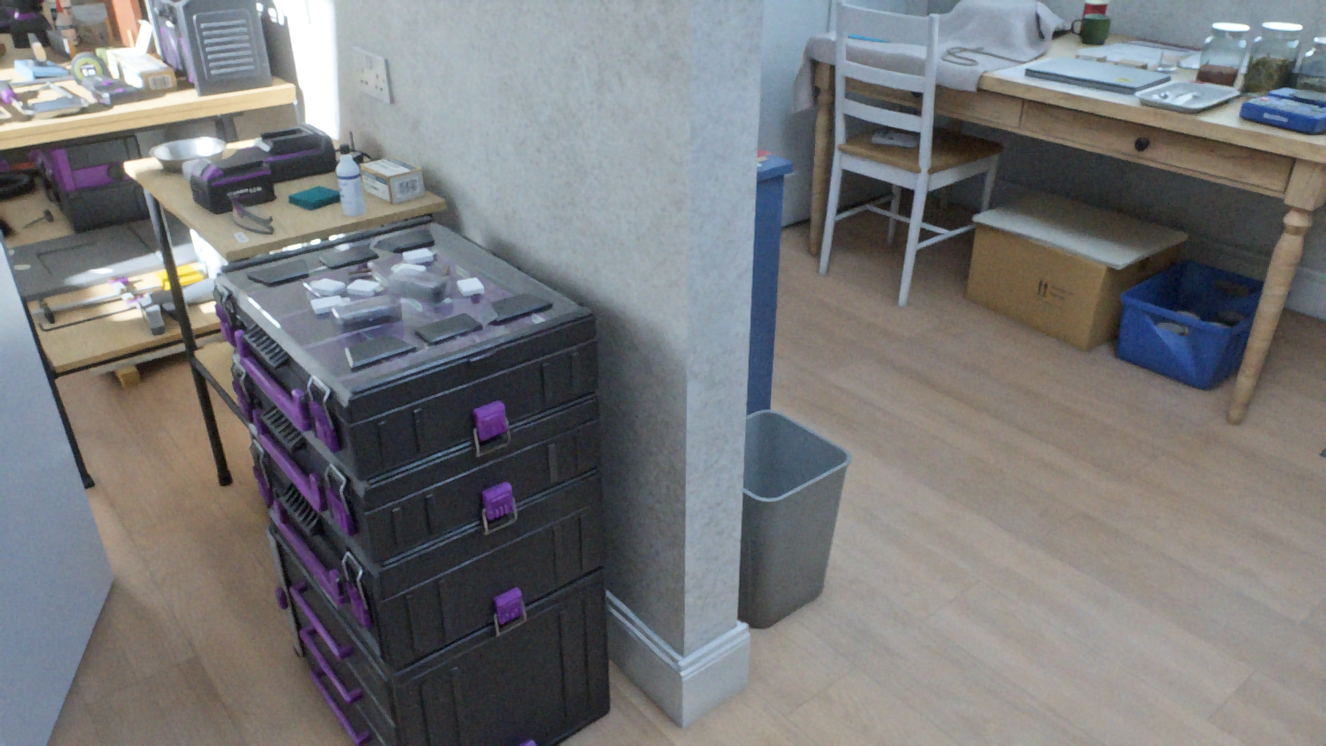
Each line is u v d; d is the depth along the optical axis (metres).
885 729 1.754
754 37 1.282
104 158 2.957
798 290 3.370
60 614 1.822
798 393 2.771
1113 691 1.829
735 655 1.774
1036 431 2.599
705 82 1.259
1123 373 2.868
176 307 2.168
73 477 1.939
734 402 1.534
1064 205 3.255
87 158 2.928
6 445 1.683
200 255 2.753
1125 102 2.567
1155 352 2.844
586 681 1.704
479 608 1.478
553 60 1.464
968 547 2.189
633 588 1.775
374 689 1.519
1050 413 2.677
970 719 1.773
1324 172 2.270
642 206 1.402
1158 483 2.397
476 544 1.426
